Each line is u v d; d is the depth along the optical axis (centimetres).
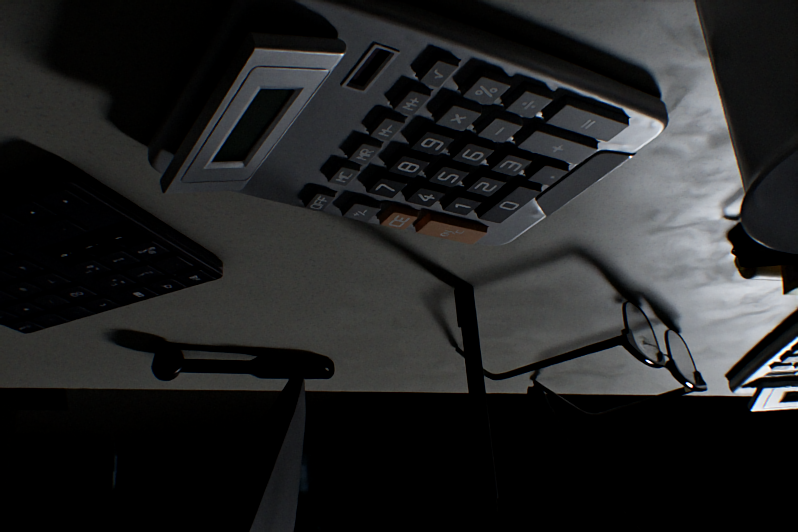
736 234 49.9
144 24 31.0
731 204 46.5
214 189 37.0
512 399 331.8
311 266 49.5
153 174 39.7
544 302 56.8
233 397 304.3
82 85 33.7
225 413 320.5
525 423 19.7
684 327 63.0
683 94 37.2
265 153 35.4
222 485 16.0
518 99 34.0
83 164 38.6
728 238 50.2
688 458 451.4
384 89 33.4
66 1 29.7
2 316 49.6
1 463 201.8
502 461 425.5
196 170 34.9
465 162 37.9
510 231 44.8
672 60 35.0
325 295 53.2
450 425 358.8
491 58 32.2
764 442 430.9
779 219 27.3
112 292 48.2
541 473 17.4
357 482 443.9
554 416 18.3
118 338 56.9
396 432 362.3
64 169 38.0
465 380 70.3
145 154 38.2
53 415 307.4
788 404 74.3
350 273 50.7
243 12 29.1
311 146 36.5
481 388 50.5
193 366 59.5
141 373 63.2
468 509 537.6
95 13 30.3
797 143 21.9
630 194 44.7
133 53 32.3
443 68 32.1
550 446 17.3
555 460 16.9
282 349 61.0
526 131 36.5
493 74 32.9
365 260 49.3
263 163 37.4
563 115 35.2
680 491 536.3
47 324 51.0
